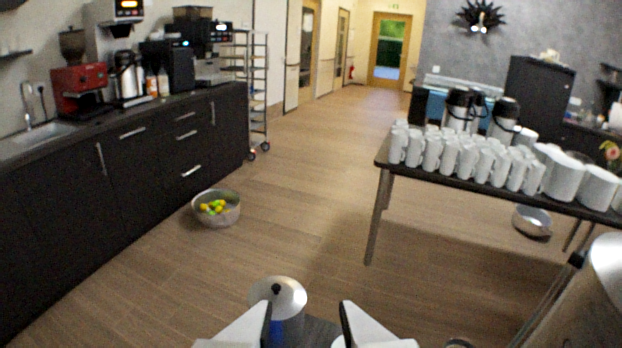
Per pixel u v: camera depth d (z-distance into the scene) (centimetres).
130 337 126.0
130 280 159.4
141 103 183.7
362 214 244.5
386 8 736.5
